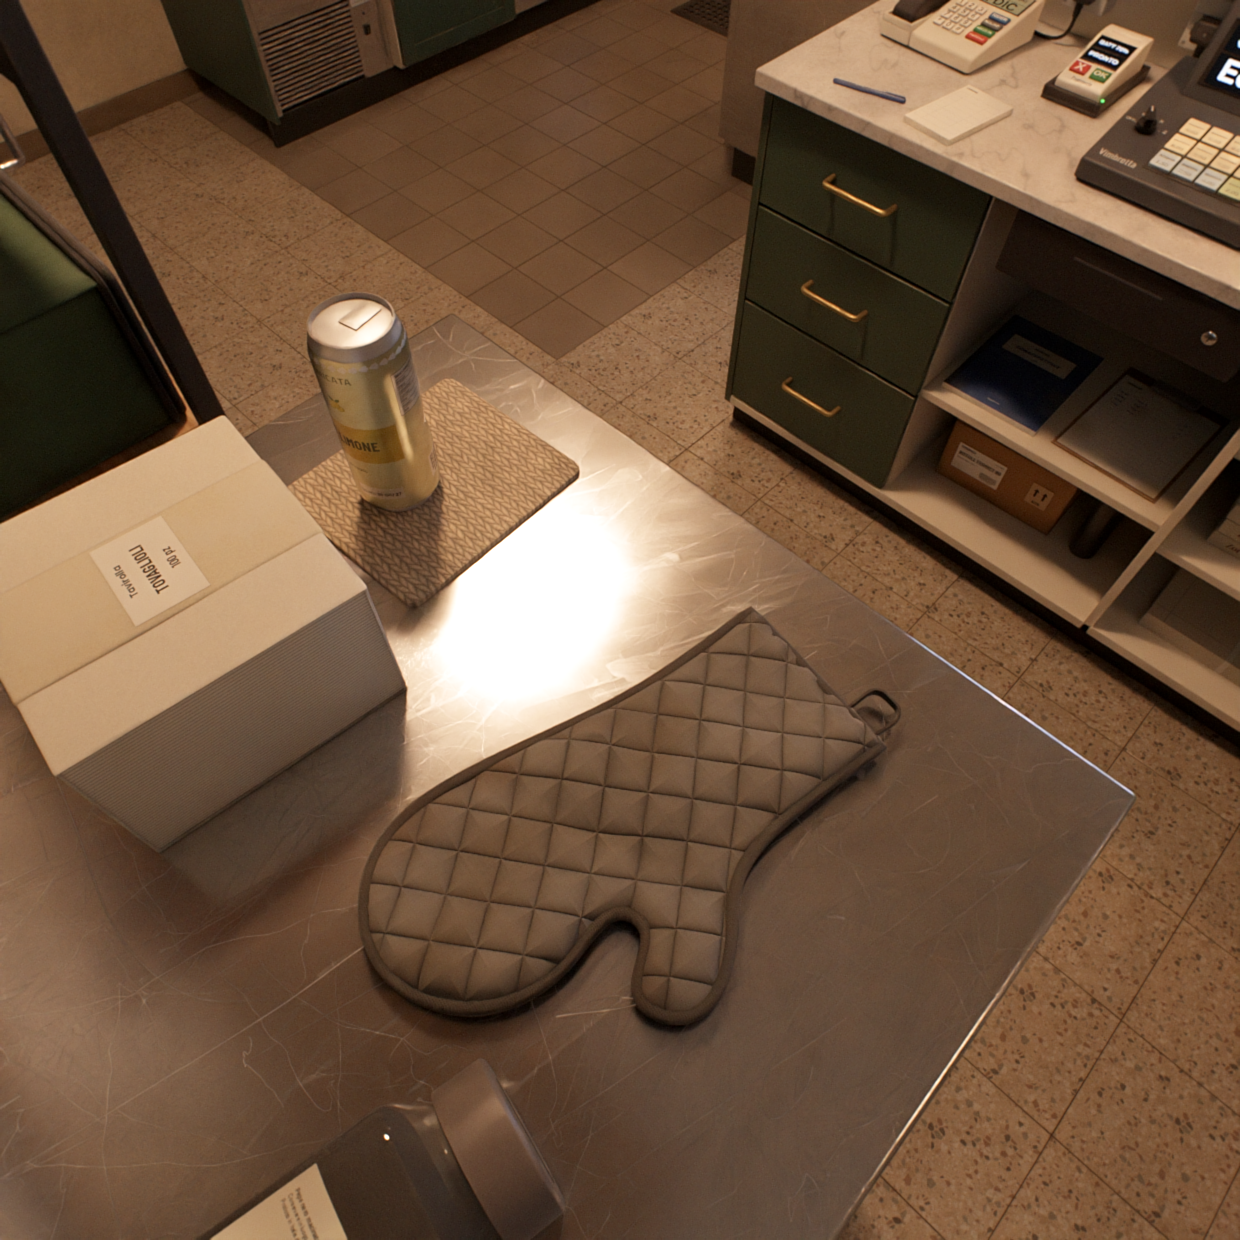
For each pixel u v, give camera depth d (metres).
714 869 0.475
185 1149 0.417
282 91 3.030
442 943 0.447
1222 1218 1.445
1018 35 1.652
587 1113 0.426
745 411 2.300
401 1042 0.443
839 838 0.502
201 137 3.186
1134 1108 1.530
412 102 3.329
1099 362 1.897
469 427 0.670
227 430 0.520
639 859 0.479
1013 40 1.651
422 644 0.570
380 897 0.463
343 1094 0.430
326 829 0.502
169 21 3.143
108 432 0.987
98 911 0.476
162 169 3.073
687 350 2.584
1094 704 1.959
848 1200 0.408
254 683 0.452
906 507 2.101
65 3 2.910
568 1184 0.411
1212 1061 1.571
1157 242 1.358
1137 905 1.719
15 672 0.430
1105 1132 1.510
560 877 0.470
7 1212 0.403
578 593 0.592
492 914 0.457
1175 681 1.850
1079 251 1.434
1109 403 1.843
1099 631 1.915
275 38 2.912
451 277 2.760
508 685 0.554
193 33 3.069
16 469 0.937
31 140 3.056
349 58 3.133
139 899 0.480
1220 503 1.755
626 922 0.475
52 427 0.938
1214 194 1.346
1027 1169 1.480
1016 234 1.491
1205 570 1.664
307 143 3.169
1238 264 1.329
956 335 1.825
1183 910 1.715
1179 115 1.425
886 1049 0.443
